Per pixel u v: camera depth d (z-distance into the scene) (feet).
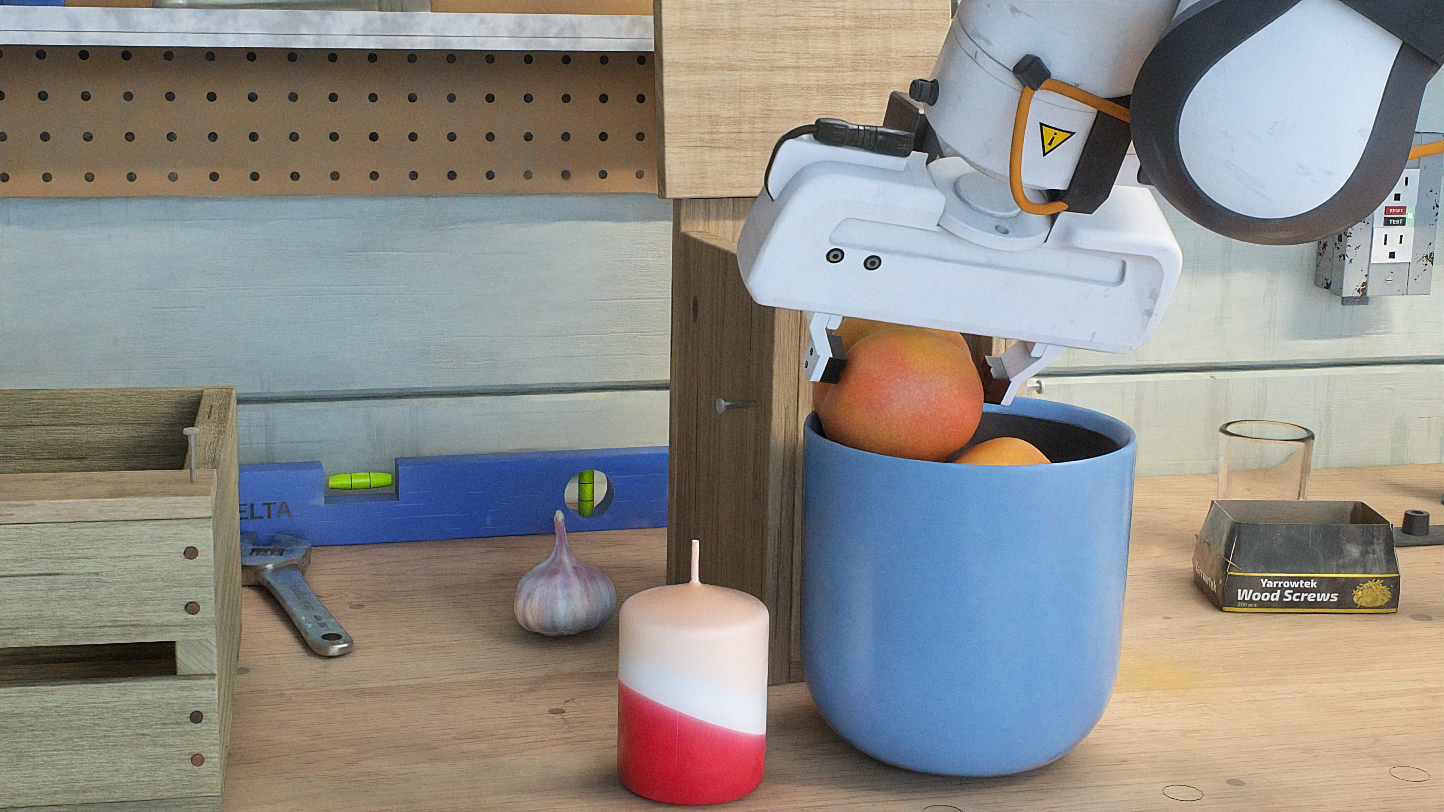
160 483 3.024
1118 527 3.204
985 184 3.089
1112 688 3.298
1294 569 4.126
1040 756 3.229
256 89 4.405
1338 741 3.480
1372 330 5.300
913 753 3.212
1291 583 4.128
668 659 3.099
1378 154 2.447
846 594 3.201
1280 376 5.262
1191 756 3.399
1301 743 3.467
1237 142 2.452
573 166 4.609
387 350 4.678
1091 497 3.131
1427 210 5.105
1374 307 5.287
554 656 3.800
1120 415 5.172
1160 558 4.498
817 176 2.954
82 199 4.446
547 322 4.756
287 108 4.429
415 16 4.140
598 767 3.297
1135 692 3.680
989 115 2.858
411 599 4.107
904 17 4.002
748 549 3.702
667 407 4.872
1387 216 5.080
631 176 4.647
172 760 3.036
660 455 4.606
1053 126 2.838
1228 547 4.138
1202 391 5.215
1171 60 2.487
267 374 4.622
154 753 3.029
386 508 4.465
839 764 3.331
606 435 4.849
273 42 4.082
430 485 4.480
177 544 2.970
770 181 2.988
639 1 4.569
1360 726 3.550
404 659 3.768
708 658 3.095
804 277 3.053
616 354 4.813
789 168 2.978
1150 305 3.174
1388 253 5.096
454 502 4.503
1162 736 3.482
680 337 3.979
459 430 4.758
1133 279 3.148
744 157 3.912
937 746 3.186
